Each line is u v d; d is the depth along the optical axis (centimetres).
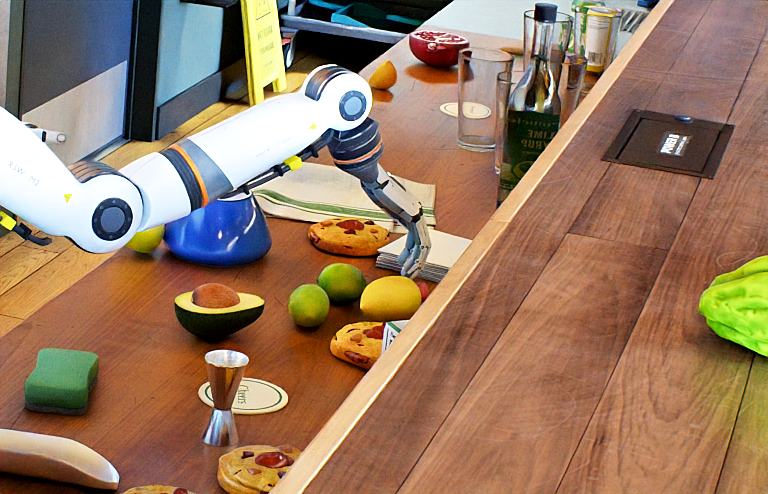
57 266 487.2
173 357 224.8
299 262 258.5
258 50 642.3
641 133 220.1
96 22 561.1
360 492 129.2
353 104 229.6
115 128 588.2
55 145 547.6
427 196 287.6
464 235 273.9
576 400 146.3
